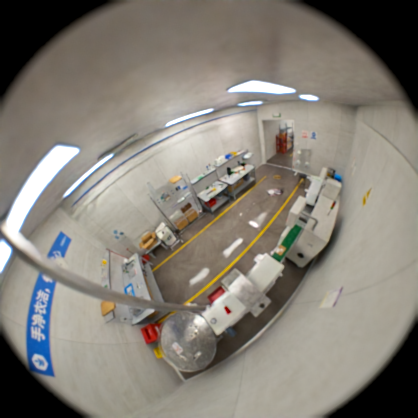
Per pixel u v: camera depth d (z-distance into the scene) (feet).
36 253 0.647
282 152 19.457
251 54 0.585
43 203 1.673
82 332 2.101
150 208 10.751
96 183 6.656
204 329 4.266
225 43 0.394
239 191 13.928
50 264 0.833
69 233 5.352
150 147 8.232
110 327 3.698
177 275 9.517
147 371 2.670
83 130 0.926
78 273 4.388
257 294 3.956
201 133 10.135
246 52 0.548
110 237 9.261
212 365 3.898
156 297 7.897
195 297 7.740
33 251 0.603
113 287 6.251
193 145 10.334
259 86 2.168
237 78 1.481
